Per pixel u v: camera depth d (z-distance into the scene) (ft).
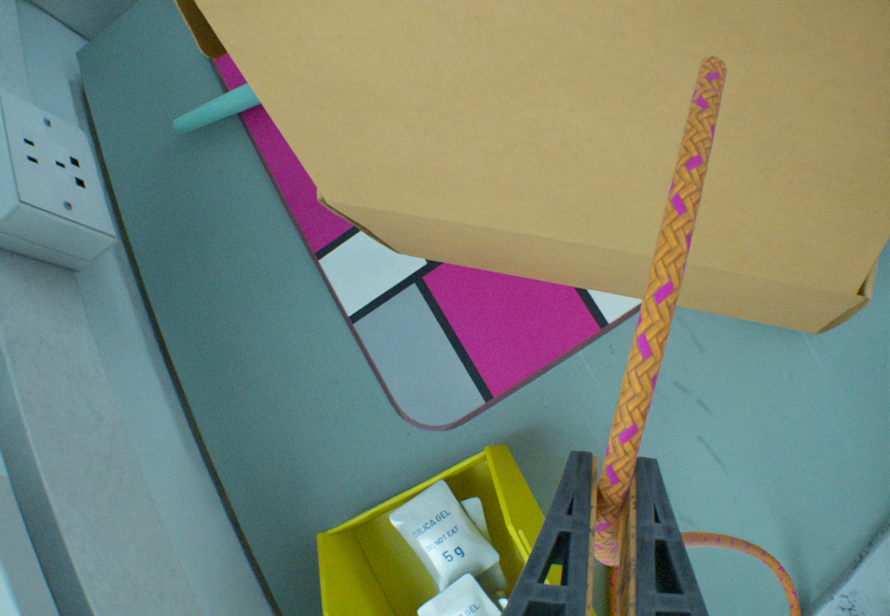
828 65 0.555
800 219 0.777
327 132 0.923
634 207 0.869
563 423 1.343
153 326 1.727
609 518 0.440
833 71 0.558
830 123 0.618
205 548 1.440
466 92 0.766
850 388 1.207
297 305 1.526
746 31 0.560
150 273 1.647
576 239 0.988
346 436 1.452
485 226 1.032
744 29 0.559
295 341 1.514
